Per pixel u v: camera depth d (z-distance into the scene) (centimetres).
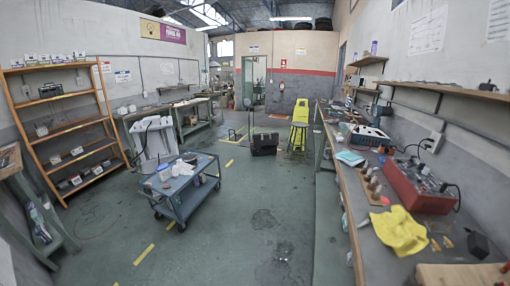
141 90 235.7
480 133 34.9
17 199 78.1
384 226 38.5
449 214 37.6
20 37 62.2
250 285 85.8
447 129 54.7
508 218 19.9
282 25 708.1
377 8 134.1
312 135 358.1
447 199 35.3
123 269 80.8
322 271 78.7
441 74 57.8
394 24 103.4
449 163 51.5
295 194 173.6
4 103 63.4
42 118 103.2
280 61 470.5
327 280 73.2
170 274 86.2
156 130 140.5
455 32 43.4
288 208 153.8
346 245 93.8
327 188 154.2
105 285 66.5
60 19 92.9
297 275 92.0
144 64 228.6
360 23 200.4
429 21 60.4
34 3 61.5
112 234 104.6
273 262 101.8
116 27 162.7
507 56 21.3
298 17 343.1
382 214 42.9
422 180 43.2
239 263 100.3
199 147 282.8
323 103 276.4
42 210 58.7
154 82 258.3
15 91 71.6
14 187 74.1
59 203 117.7
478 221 30.7
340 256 86.7
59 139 125.1
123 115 181.7
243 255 106.5
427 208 39.2
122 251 93.3
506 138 24.6
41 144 104.9
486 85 27.1
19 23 56.5
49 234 68.6
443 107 57.7
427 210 39.4
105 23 145.8
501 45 22.6
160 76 268.3
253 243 116.7
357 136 96.2
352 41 251.6
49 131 110.8
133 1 460.6
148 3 494.4
